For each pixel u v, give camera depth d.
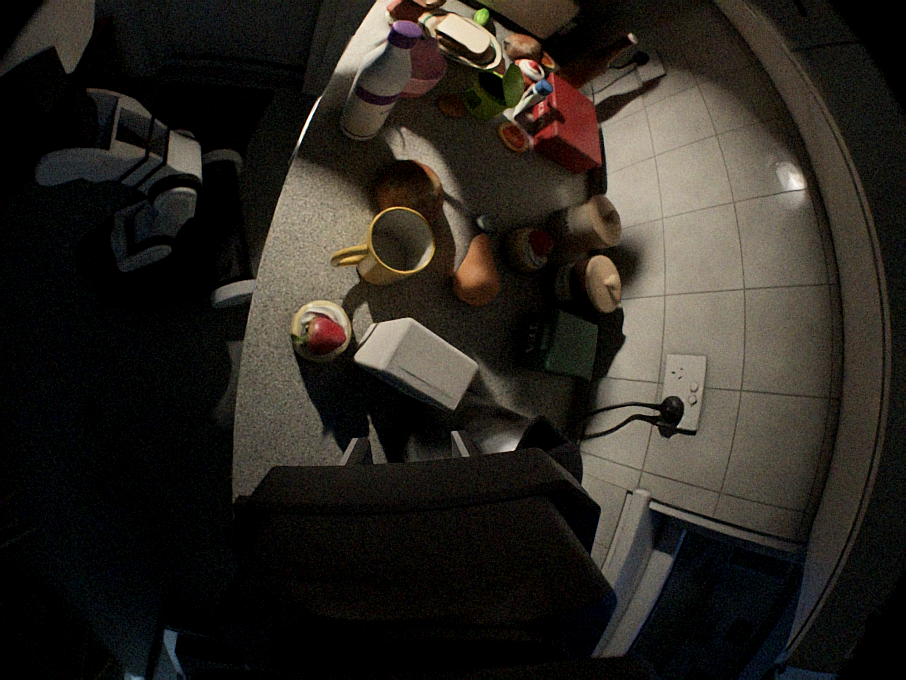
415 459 0.389
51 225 0.637
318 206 0.404
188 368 1.022
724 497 0.306
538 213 0.572
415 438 0.398
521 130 0.551
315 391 0.409
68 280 0.728
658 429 0.442
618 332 0.553
